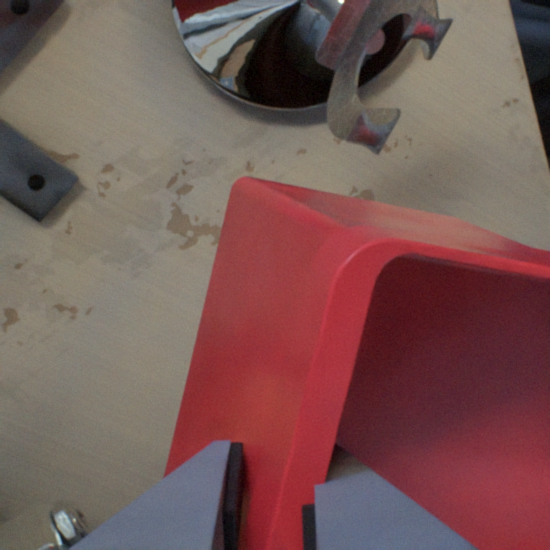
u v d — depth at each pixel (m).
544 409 0.297
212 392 0.250
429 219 0.258
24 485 0.482
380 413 0.284
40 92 0.416
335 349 0.196
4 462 0.475
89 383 0.470
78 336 0.460
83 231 0.442
